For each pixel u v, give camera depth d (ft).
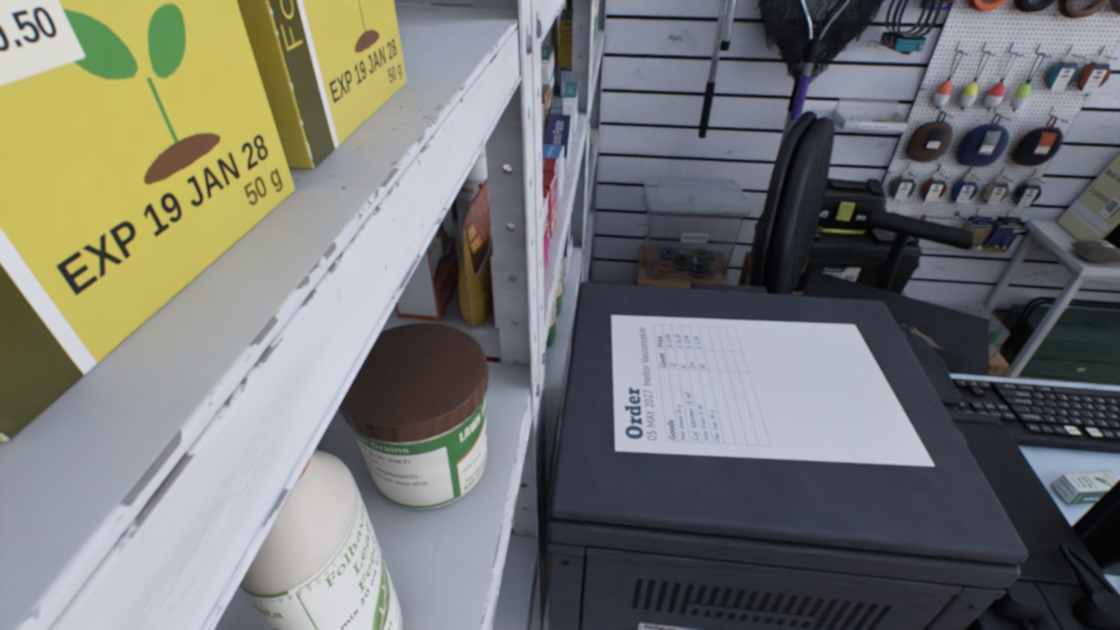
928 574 1.581
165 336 0.347
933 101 5.720
